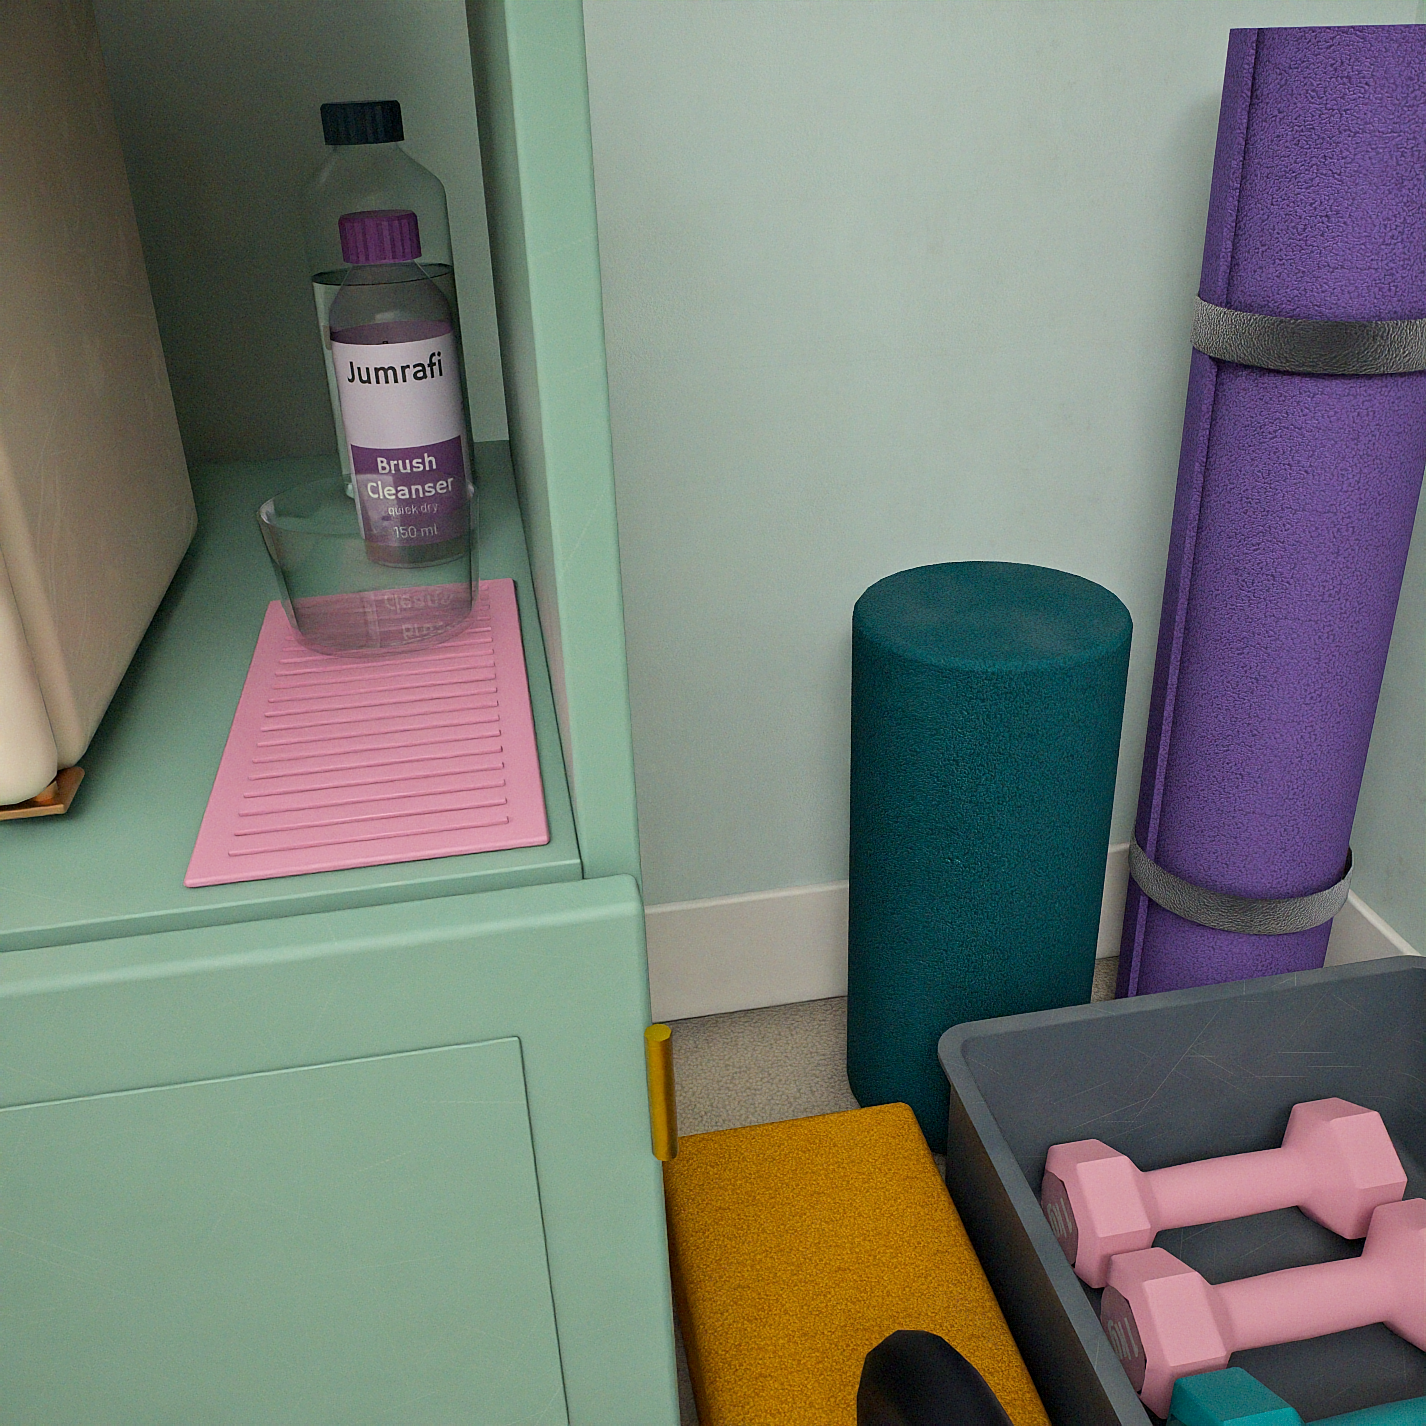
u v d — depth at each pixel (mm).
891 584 771
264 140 668
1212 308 688
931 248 751
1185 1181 727
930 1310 634
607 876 337
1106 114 736
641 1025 340
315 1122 333
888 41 700
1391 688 831
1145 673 898
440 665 436
